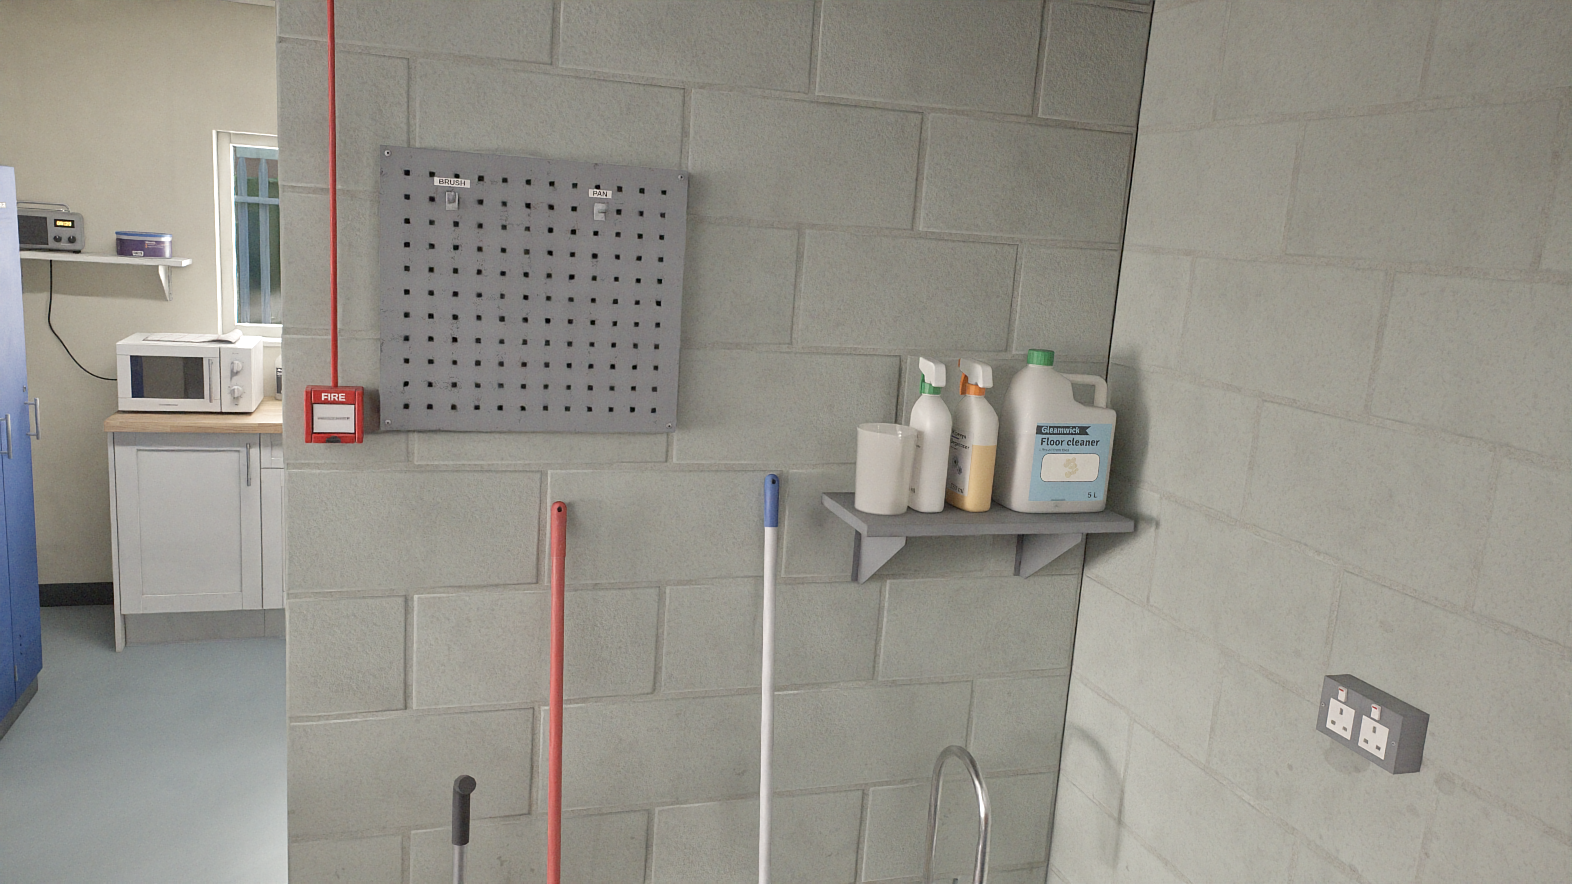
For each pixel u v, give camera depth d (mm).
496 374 1980
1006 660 2449
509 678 2128
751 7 2016
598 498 2110
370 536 2001
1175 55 2180
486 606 2088
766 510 2186
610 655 2178
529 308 1975
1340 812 1790
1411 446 1667
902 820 2450
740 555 2217
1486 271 1557
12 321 3783
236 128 4784
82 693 4139
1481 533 1562
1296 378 1879
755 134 2062
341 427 1905
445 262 1919
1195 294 2119
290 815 2057
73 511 4890
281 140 1838
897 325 2219
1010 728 2487
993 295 2268
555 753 2086
